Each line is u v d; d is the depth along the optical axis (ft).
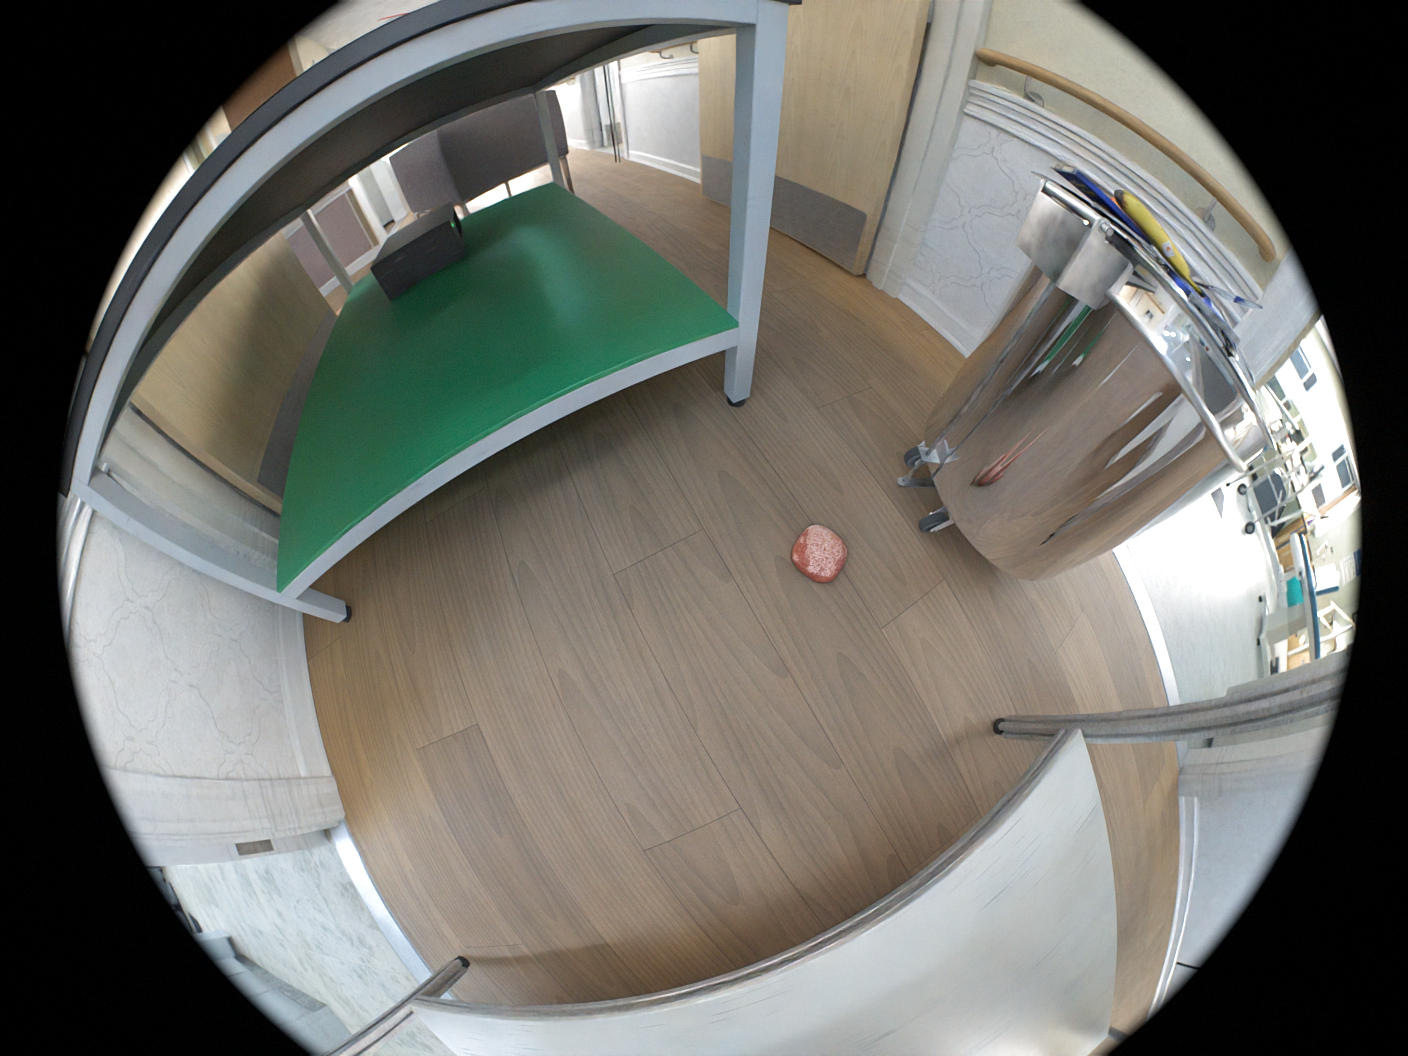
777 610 2.015
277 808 0.772
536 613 2.002
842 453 2.399
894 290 3.128
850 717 1.785
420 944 0.971
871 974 0.666
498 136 2.616
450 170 2.533
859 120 1.751
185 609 0.633
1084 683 1.722
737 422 2.487
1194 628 1.706
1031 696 1.742
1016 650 1.868
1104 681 1.700
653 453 2.393
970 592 2.029
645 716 1.803
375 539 2.176
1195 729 0.377
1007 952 0.562
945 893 0.804
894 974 0.647
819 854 1.488
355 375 1.876
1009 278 1.972
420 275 2.335
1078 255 0.496
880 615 1.993
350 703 1.696
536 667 1.886
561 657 1.912
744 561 2.120
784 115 2.221
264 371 1.528
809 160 2.547
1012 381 1.174
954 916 0.743
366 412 1.692
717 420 2.493
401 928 1.001
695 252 3.478
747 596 2.045
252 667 1.159
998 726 1.631
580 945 1.209
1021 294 1.003
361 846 1.256
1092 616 1.910
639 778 1.675
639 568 2.106
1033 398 1.081
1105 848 0.683
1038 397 1.053
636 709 1.816
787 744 1.743
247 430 1.369
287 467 1.918
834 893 1.376
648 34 0.603
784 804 1.616
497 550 2.145
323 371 1.993
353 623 1.922
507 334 1.851
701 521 2.212
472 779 1.609
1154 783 1.185
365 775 1.507
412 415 1.640
